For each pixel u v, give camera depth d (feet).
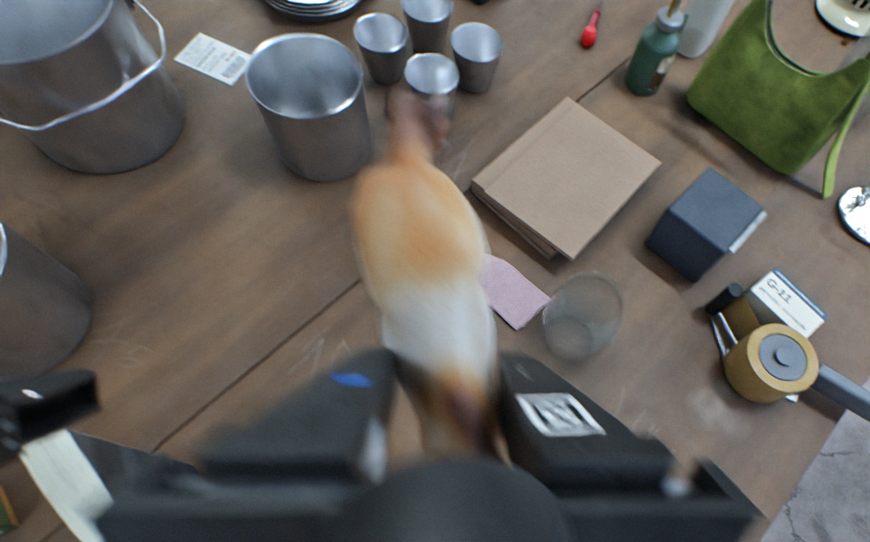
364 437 0.343
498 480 0.232
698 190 1.929
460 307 0.480
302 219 1.998
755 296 1.987
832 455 5.013
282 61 1.910
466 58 2.091
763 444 1.890
